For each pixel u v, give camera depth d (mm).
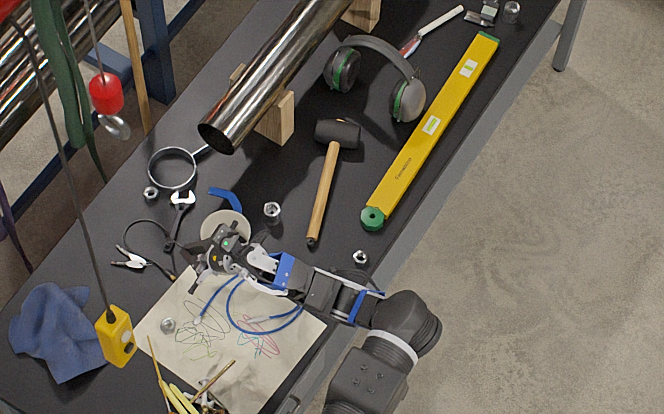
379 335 2353
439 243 3817
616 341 3682
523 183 3920
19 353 2765
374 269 2891
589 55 4151
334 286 2585
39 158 3922
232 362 2694
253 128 2853
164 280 2854
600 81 4104
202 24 4172
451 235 3830
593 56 4149
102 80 1940
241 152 3014
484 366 3636
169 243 2828
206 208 2942
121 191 2957
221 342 2787
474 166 3945
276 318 2817
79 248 2886
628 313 3724
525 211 3875
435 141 3022
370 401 2268
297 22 2922
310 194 2965
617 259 3806
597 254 3812
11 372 2744
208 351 2777
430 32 3190
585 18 4220
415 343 2375
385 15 3211
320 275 2561
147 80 4005
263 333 2793
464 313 3712
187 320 2810
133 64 3166
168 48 3818
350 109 3078
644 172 3949
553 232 3843
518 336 3682
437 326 2400
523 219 3862
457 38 3183
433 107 3060
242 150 3017
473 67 3116
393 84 3114
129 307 2821
